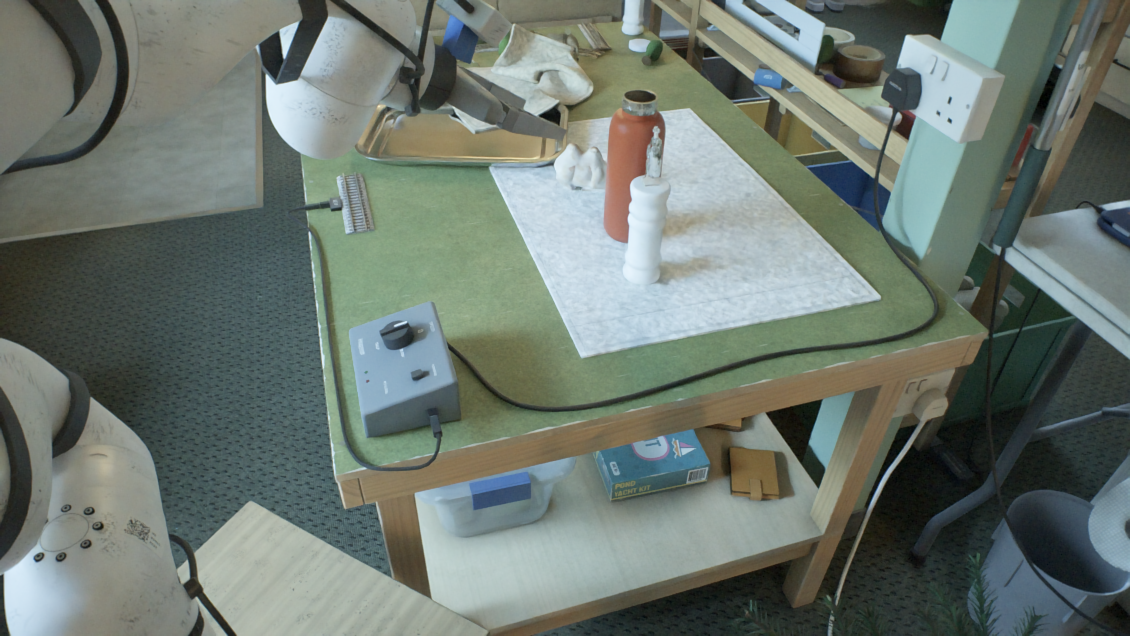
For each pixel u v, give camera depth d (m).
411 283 0.999
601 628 1.400
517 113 0.700
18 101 0.318
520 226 1.106
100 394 1.812
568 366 0.886
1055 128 0.952
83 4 0.338
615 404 0.842
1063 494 1.359
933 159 1.043
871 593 1.471
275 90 0.563
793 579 1.419
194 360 1.914
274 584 0.791
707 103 1.471
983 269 1.943
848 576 1.499
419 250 1.058
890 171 1.325
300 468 1.663
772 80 1.570
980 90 0.905
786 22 1.906
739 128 1.390
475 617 1.156
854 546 1.461
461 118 1.361
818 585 1.412
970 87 0.914
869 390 1.099
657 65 1.614
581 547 1.257
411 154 1.261
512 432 0.805
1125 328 0.962
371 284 0.995
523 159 1.254
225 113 3.004
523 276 1.019
